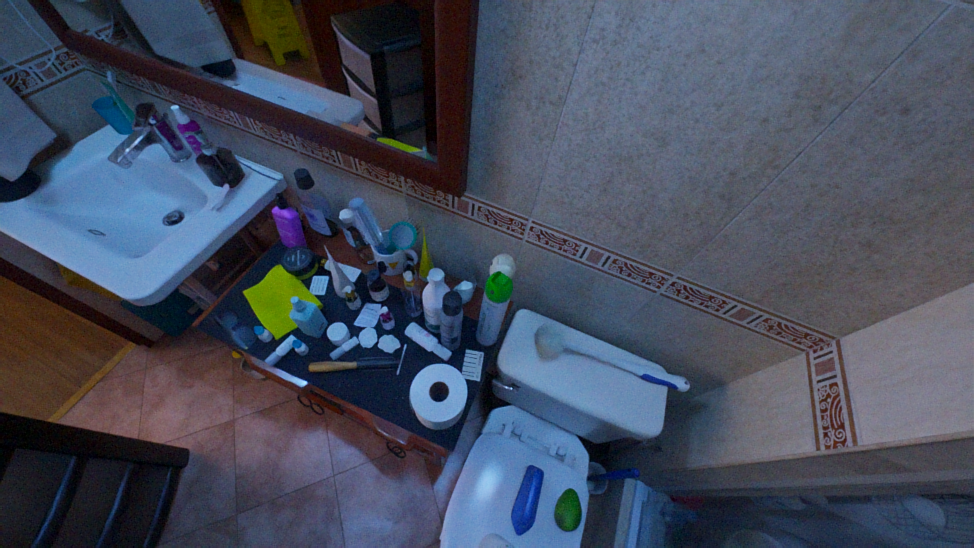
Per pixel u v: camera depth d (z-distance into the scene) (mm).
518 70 495
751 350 744
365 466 1322
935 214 418
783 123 414
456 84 518
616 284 760
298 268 900
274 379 799
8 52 840
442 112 568
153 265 793
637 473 967
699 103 434
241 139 929
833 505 1254
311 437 1360
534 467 963
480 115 577
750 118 424
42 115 937
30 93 901
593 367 867
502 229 775
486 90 538
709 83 414
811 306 595
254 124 853
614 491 1236
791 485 713
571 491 936
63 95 961
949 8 297
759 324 677
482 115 575
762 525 1259
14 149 825
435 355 855
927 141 370
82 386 1381
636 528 1097
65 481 864
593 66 452
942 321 476
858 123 384
